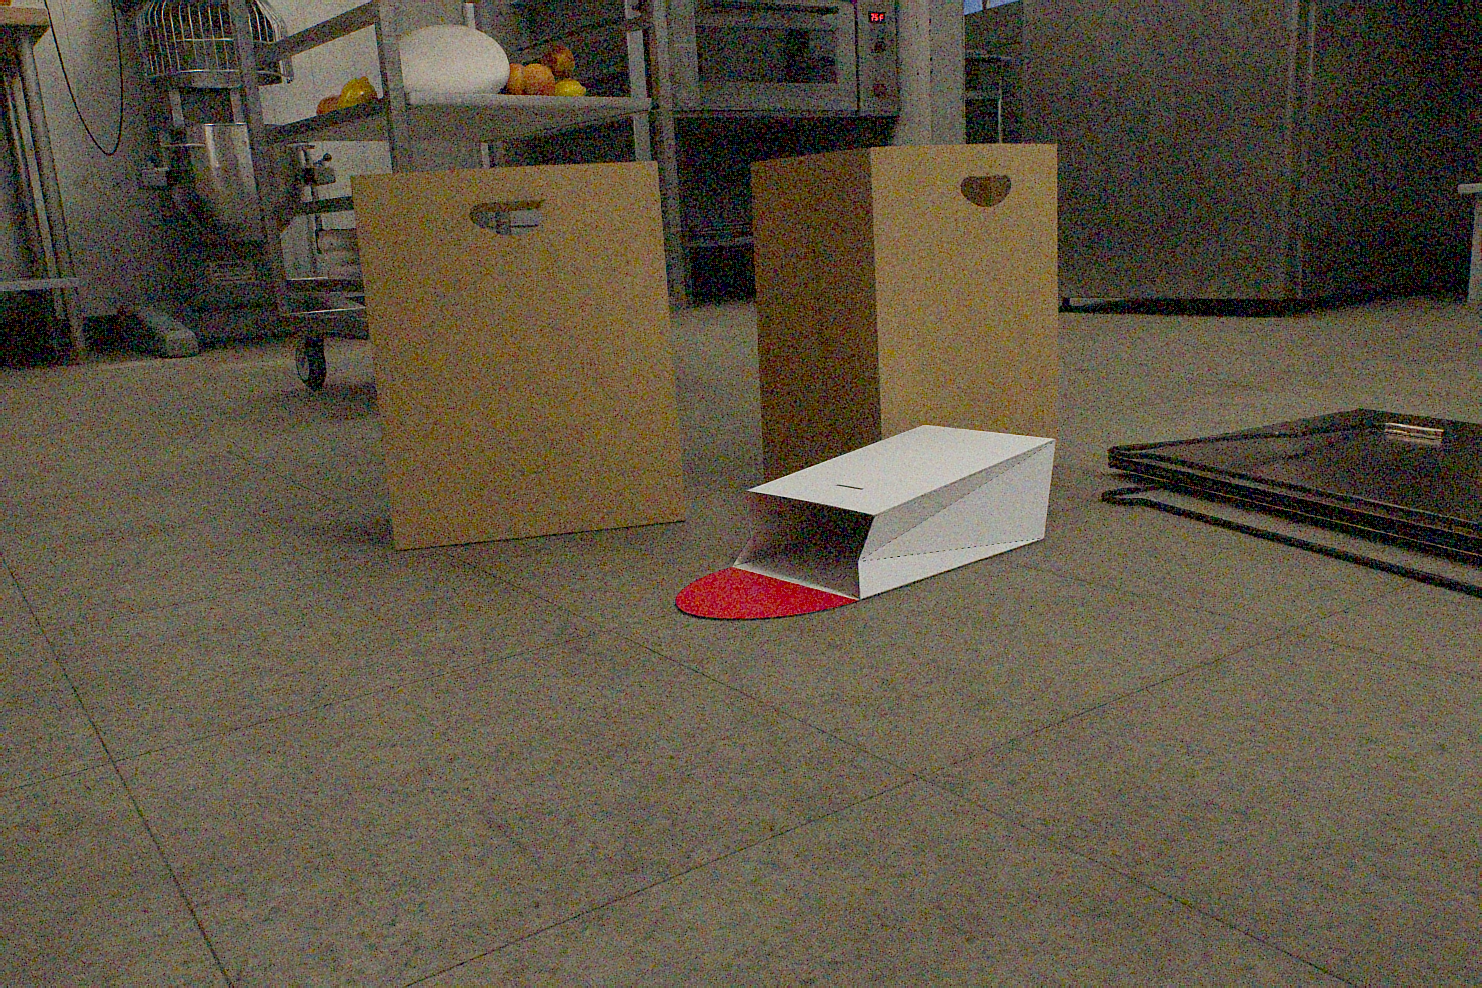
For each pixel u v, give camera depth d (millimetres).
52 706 759
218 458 1647
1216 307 2987
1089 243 2984
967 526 940
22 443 1892
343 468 1517
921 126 4467
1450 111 2870
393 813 587
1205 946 446
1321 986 421
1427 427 1170
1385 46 2681
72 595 1010
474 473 1082
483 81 1966
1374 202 2750
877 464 987
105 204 3815
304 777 633
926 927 467
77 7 3704
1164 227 2808
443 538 1092
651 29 2117
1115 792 565
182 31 3317
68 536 1229
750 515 967
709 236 4323
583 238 1053
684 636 815
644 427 1105
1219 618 789
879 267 1075
